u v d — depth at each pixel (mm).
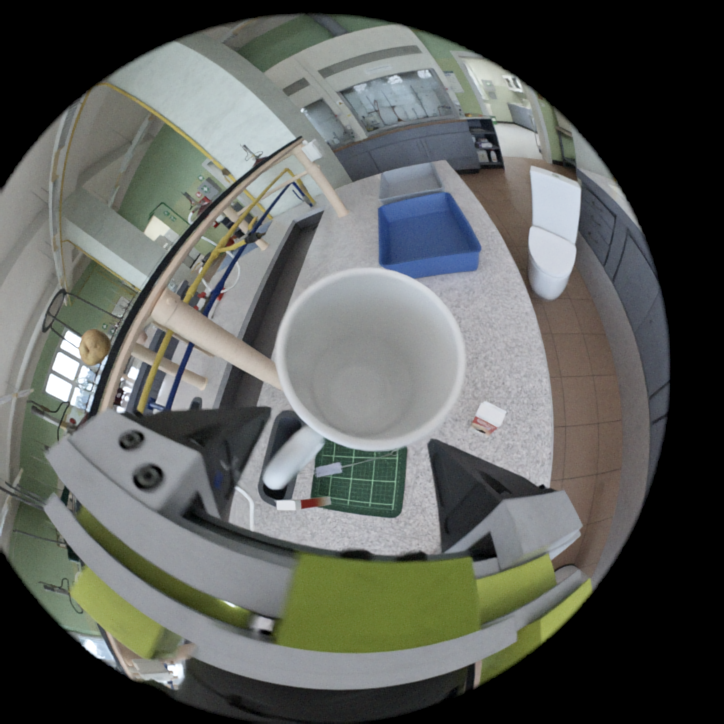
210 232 4780
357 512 414
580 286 708
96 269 4592
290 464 89
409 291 101
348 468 472
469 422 370
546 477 222
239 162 1109
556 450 641
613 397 412
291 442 94
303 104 1376
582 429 553
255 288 1089
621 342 346
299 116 935
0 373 1151
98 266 4633
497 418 243
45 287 2317
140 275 2635
